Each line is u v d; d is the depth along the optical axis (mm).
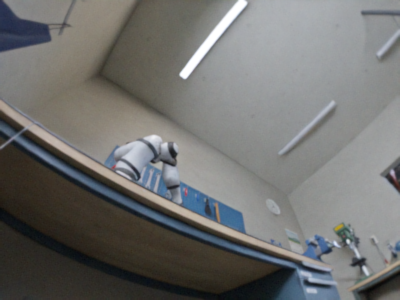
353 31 2040
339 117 2794
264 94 2613
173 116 2791
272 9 1982
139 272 962
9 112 425
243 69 2422
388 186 2120
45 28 780
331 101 2625
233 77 2483
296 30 2111
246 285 1060
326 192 3015
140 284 960
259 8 1983
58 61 1251
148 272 955
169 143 1221
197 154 2583
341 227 2082
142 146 875
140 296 930
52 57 1139
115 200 546
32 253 708
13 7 540
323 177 3228
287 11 1984
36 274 655
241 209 2314
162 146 1222
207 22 2090
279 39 2189
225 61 2365
